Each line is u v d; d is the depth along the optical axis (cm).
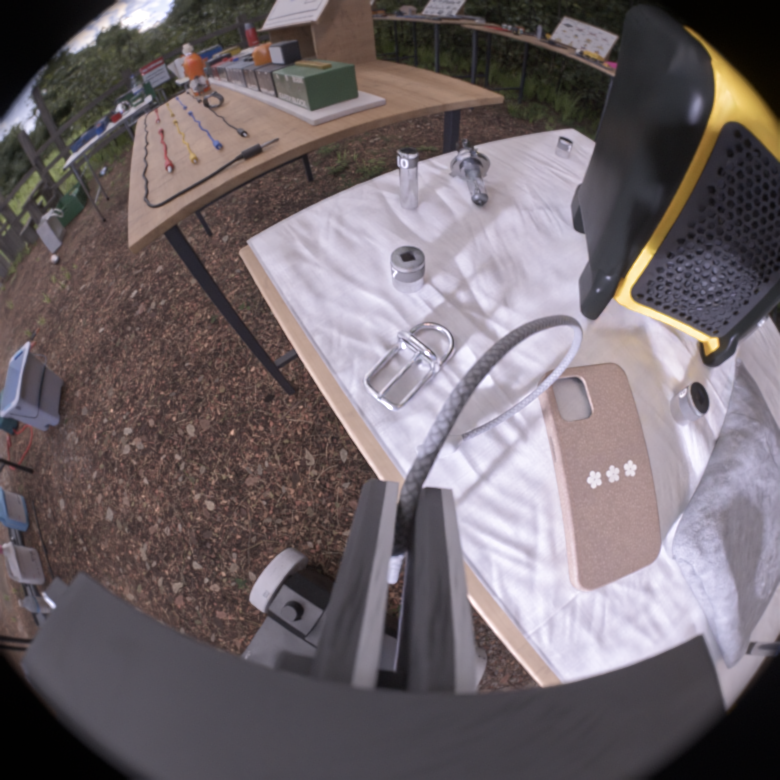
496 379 22.5
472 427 21.4
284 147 37.5
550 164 33.2
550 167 32.9
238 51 145.6
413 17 139.6
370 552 5.9
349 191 31.4
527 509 19.1
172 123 55.4
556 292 25.1
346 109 39.7
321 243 28.4
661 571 16.0
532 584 17.2
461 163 28.7
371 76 51.0
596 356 22.8
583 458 19.0
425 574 5.5
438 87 45.9
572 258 26.6
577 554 16.7
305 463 97.4
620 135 13.6
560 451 19.3
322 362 23.9
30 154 126.8
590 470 18.6
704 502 15.1
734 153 6.3
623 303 21.5
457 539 6.6
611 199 16.5
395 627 65.4
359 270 26.8
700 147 8.1
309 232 29.2
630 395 20.3
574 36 98.7
